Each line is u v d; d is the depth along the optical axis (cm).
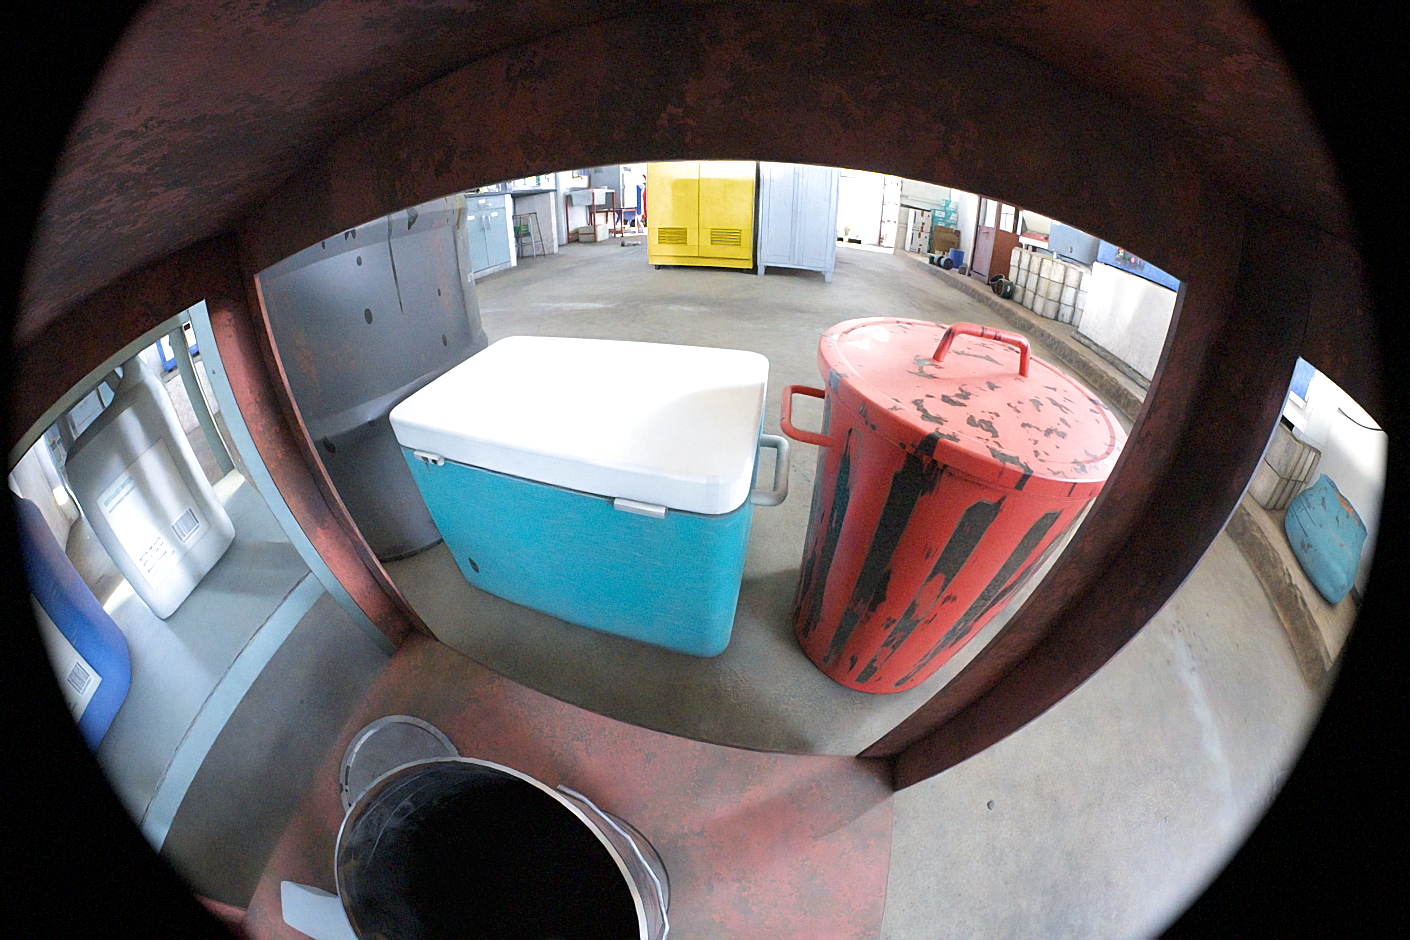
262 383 19.5
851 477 33.4
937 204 527.8
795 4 5.9
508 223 368.0
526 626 52.9
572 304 221.6
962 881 16.1
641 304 216.5
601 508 37.9
